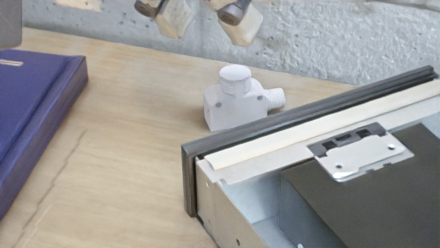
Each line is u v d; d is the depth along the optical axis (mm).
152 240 482
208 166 461
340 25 628
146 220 494
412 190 446
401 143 476
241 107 548
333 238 427
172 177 521
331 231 426
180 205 503
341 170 458
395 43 621
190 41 678
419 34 611
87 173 525
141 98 582
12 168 500
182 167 480
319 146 473
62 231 488
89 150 542
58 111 553
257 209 484
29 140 518
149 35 688
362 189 447
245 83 539
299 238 461
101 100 581
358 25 623
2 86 559
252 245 432
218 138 477
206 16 660
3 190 492
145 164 531
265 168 459
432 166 460
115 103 578
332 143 477
